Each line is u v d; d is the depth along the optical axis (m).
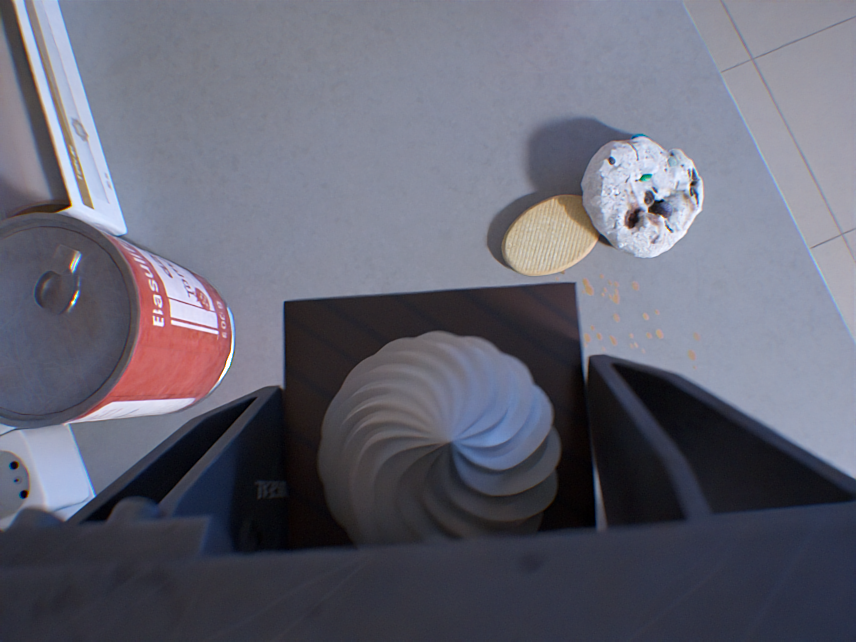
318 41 0.388
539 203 0.367
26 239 0.264
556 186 0.374
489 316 0.099
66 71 0.373
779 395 0.358
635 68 0.379
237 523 0.079
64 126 0.345
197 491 0.069
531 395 0.082
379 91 0.383
